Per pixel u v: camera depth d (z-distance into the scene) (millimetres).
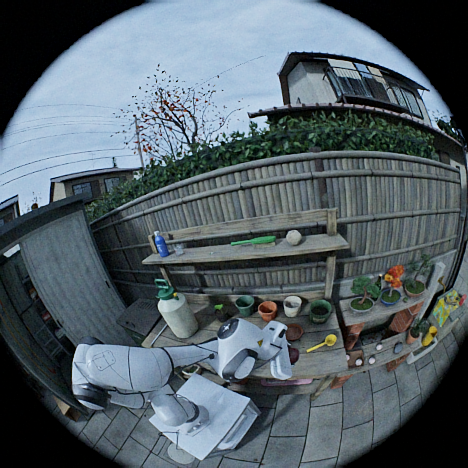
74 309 959
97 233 1665
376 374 627
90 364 149
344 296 1046
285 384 787
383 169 659
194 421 364
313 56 1985
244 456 323
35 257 617
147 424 573
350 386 682
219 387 621
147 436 425
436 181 432
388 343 619
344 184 804
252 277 1230
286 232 1031
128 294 1899
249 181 963
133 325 1009
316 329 717
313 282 1107
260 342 356
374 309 677
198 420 375
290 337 723
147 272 1554
